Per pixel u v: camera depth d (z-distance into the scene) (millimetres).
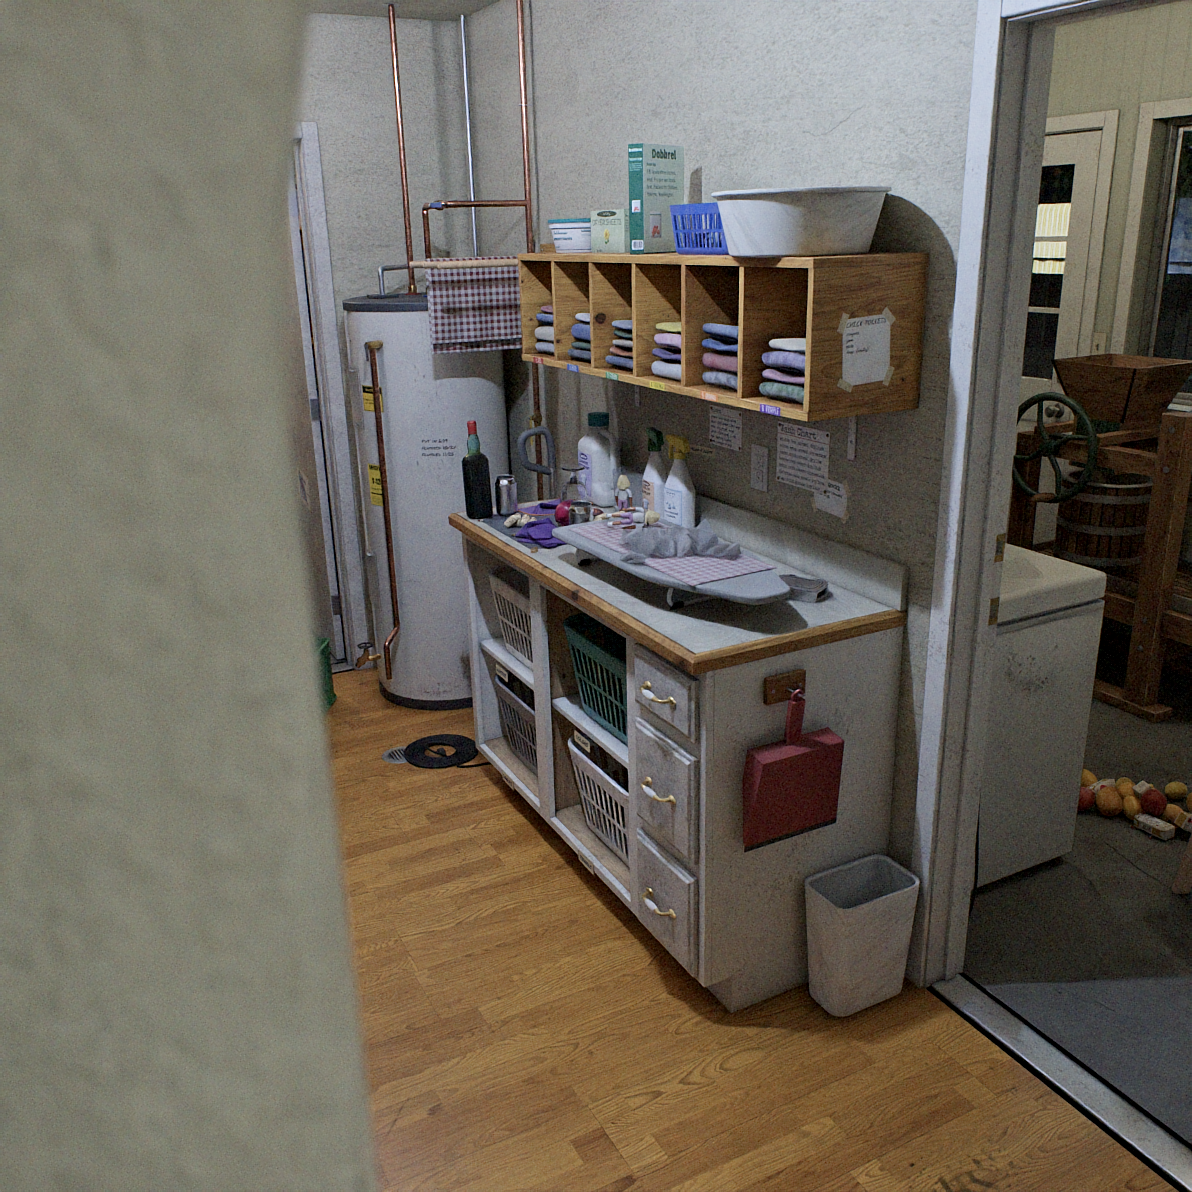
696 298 2465
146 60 217
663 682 2315
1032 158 2008
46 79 210
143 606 245
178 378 236
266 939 282
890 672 2433
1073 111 4395
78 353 226
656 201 2646
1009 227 2042
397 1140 2170
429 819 3357
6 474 225
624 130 3105
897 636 2412
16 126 210
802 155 2449
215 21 221
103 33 212
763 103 2539
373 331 3714
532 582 2921
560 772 3111
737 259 2247
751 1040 2411
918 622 2370
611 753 2731
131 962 267
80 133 215
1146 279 4311
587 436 3372
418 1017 2509
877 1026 2443
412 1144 2159
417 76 4007
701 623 2345
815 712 2359
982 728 2400
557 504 3326
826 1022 2459
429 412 3769
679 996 2555
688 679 2232
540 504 3301
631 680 2494
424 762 3708
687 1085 2289
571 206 3466
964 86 2018
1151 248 4272
